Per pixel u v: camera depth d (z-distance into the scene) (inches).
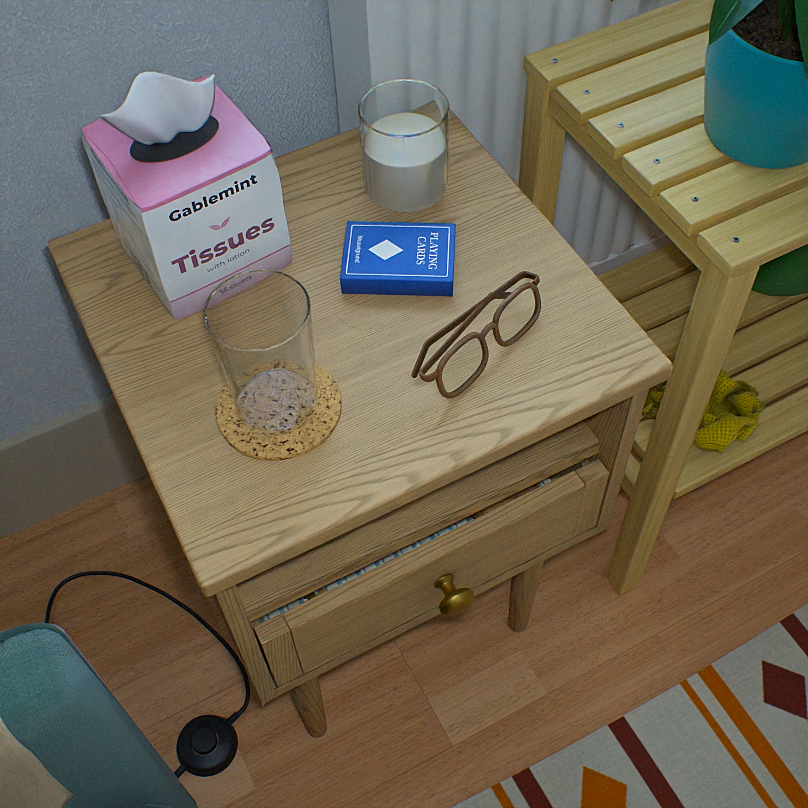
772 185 33.08
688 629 50.02
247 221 31.06
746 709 47.45
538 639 49.94
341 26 37.82
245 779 46.39
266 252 32.52
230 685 48.99
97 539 53.76
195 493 28.73
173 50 38.12
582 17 40.29
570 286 32.85
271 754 47.03
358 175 36.12
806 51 26.19
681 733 46.90
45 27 35.03
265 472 29.08
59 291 44.11
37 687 24.89
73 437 50.77
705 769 45.92
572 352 31.29
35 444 49.79
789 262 47.80
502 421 29.88
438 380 29.45
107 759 28.39
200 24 37.86
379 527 34.19
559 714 47.77
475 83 40.13
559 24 39.98
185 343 31.89
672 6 38.91
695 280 50.64
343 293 32.84
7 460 49.66
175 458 29.43
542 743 47.00
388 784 46.11
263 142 29.90
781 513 53.61
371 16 35.41
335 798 45.81
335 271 33.48
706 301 33.43
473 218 34.73
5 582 52.43
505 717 47.75
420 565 34.17
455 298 32.67
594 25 40.69
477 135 42.22
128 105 28.42
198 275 31.44
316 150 36.95
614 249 53.95
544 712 47.84
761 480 54.80
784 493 54.30
